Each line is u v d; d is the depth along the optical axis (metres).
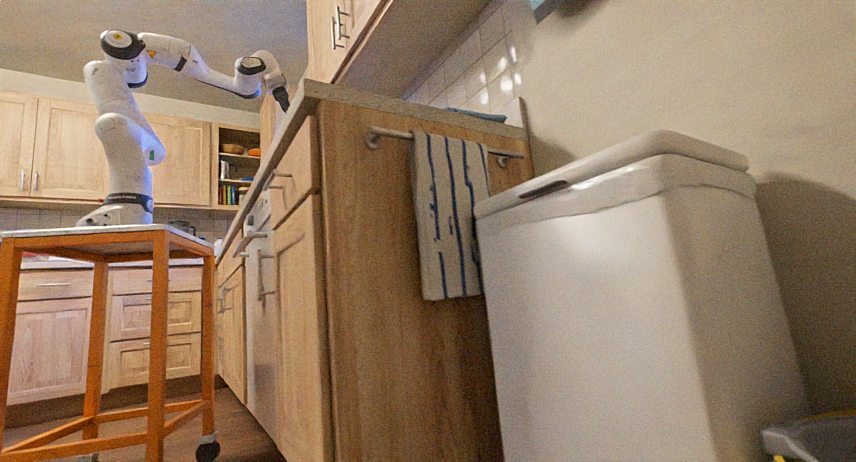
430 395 0.768
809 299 0.603
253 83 1.556
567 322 0.591
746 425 0.441
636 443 0.497
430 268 0.749
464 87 1.363
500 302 0.717
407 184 0.841
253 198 1.359
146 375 2.440
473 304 0.872
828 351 0.585
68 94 3.007
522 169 1.056
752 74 0.668
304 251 0.800
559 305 0.605
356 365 0.700
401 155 0.847
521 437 0.666
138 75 1.377
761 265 0.569
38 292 2.255
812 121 0.603
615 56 0.882
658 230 0.479
